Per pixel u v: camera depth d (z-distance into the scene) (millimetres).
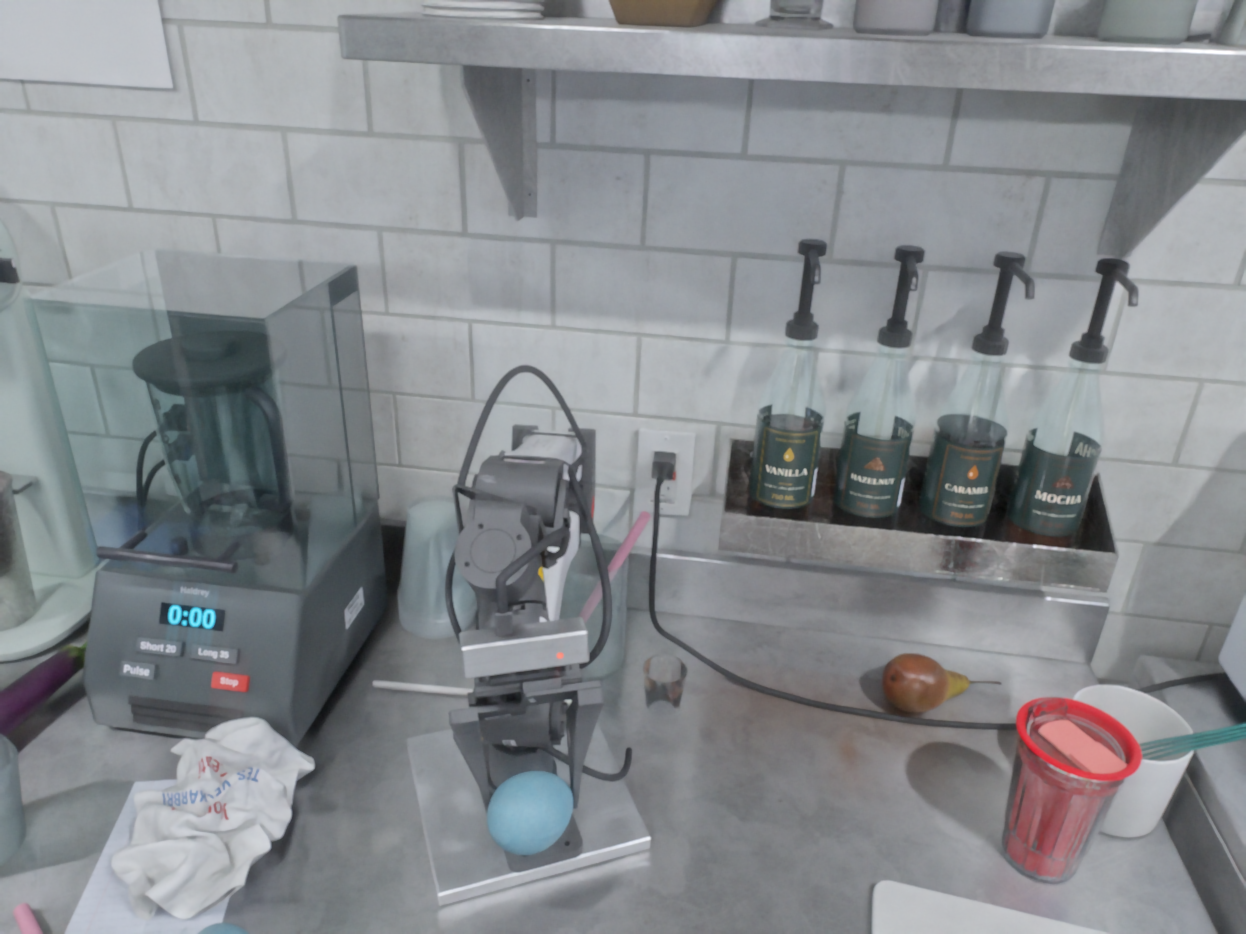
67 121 1058
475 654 644
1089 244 950
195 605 948
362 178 1034
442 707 1040
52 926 789
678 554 1174
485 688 686
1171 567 1095
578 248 1032
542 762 879
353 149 1021
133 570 964
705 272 1022
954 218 958
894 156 941
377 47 737
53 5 998
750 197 980
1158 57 660
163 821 827
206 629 944
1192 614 1118
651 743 1001
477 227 1039
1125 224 922
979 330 1005
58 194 1099
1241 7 695
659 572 1185
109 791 919
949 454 984
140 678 951
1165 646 1142
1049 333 996
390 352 1125
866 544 1021
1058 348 1001
